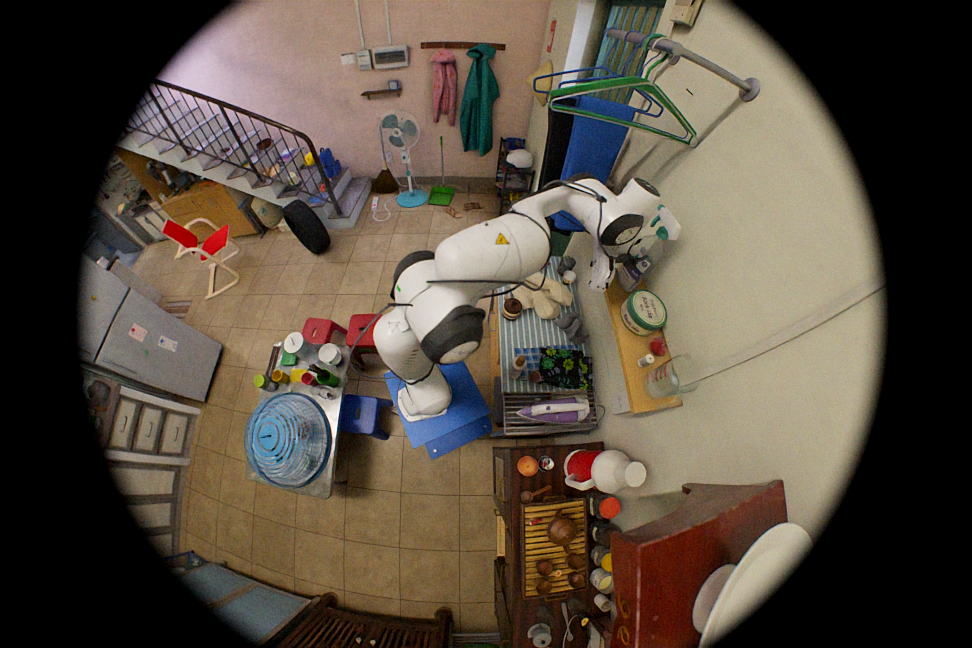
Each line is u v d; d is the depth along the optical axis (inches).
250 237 98.45
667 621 6.28
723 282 17.68
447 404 25.30
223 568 32.64
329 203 94.53
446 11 51.81
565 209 19.96
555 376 41.61
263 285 84.90
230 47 43.51
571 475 31.00
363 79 70.73
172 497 38.22
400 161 106.97
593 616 22.21
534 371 40.63
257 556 40.39
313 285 86.09
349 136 92.09
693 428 19.97
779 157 10.25
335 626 30.59
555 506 30.47
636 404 21.96
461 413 37.63
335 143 93.94
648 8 22.64
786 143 9.32
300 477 38.21
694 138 18.32
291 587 38.02
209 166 61.81
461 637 36.87
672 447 22.40
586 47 42.45
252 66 53.60
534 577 25.08
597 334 43.18
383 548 48.40
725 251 17.20
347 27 51.85
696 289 21.12
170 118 50.15
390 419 65.92
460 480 59.31
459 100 82.68
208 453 52.04
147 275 84.09
